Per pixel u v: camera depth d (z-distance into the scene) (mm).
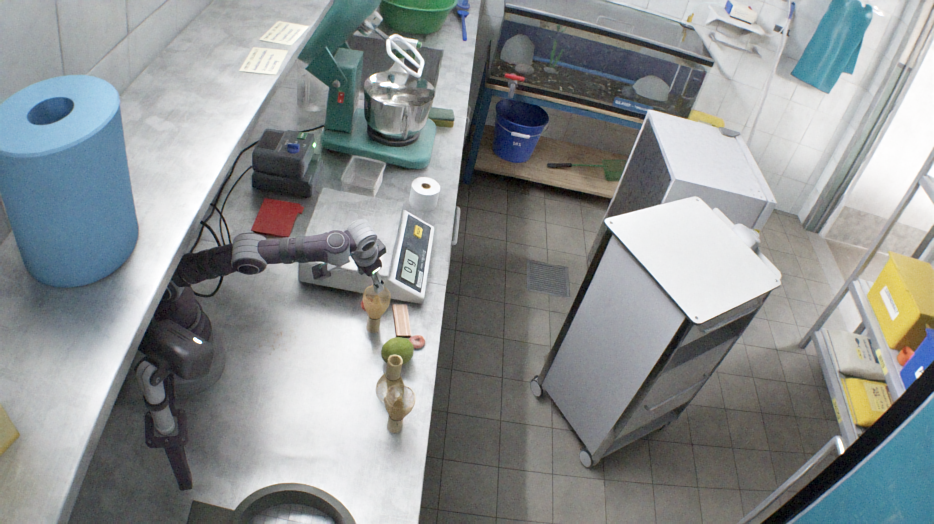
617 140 3610
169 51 1104
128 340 650
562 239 3176
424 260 1543
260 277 1457
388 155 1814
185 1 1150
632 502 2197
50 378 590
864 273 3571
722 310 1704
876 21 2847
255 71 1089
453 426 2310
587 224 3301
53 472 518
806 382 2782
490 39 3246
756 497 2279
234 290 1414
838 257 3626
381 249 1125
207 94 1015
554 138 3640
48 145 555
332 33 1617
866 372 2609
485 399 2421
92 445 565
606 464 2300
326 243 999
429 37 2519
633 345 1908
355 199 1577
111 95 632
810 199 3709
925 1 2562
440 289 1539
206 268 1018
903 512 726
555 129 3598
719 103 3368
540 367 2580
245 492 1083
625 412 1996
